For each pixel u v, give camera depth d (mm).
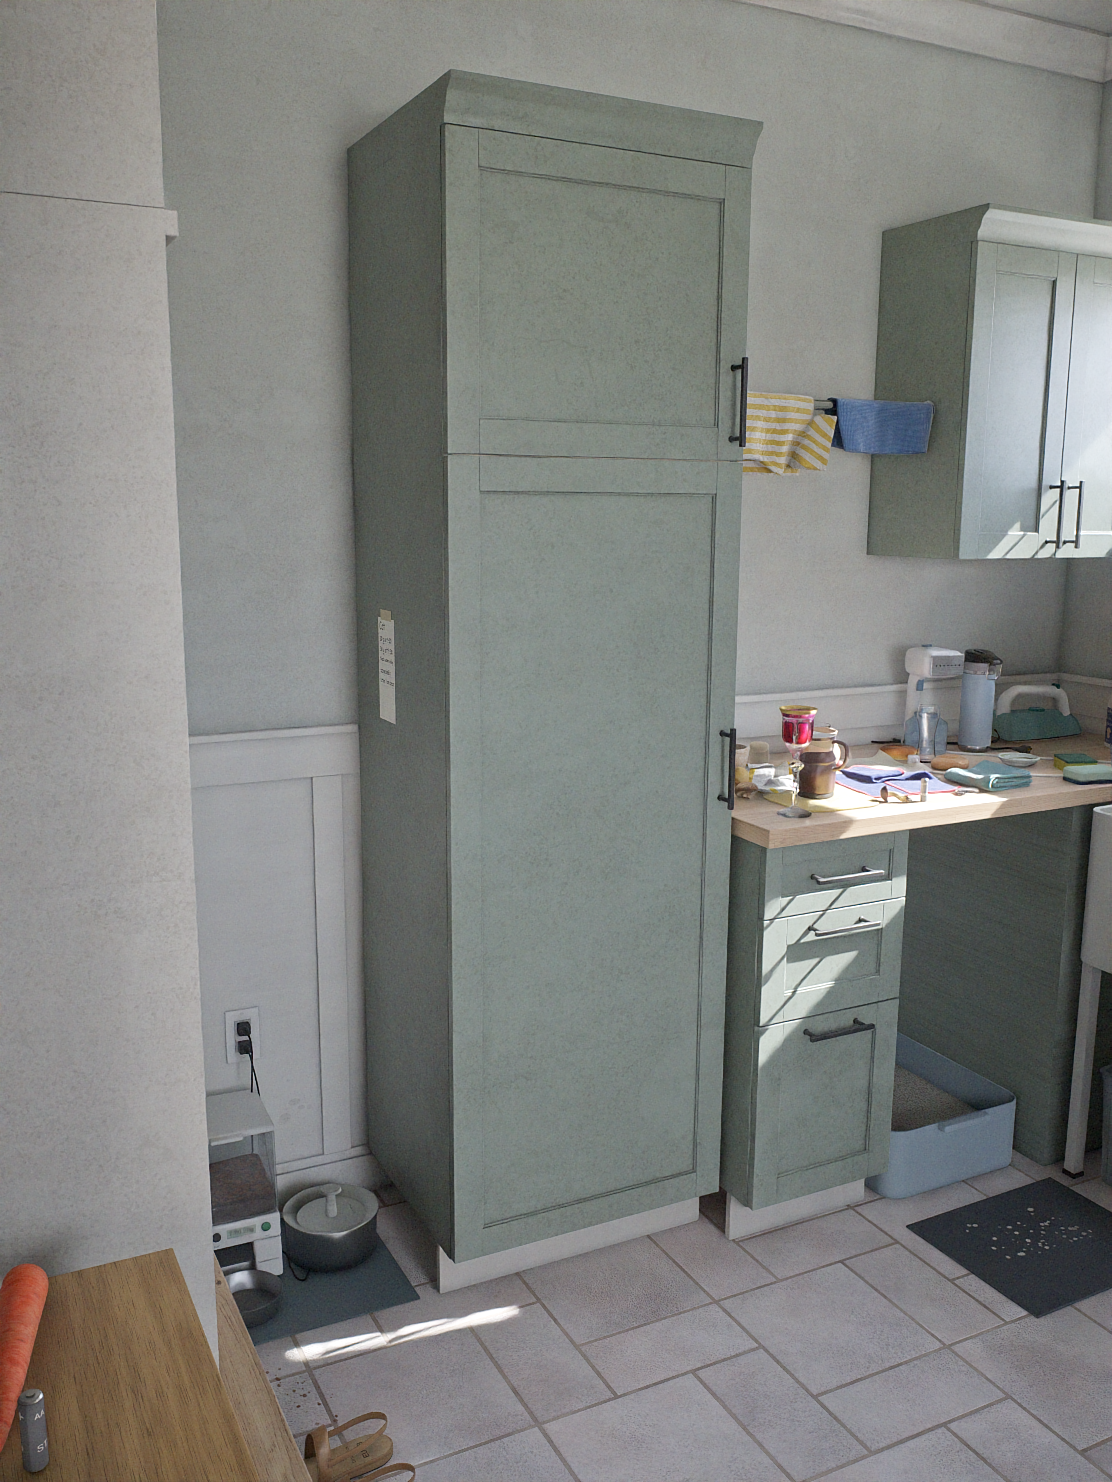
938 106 3104
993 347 2903
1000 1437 2128
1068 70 3253
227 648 2549
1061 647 3598
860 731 3322
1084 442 3081
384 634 2492
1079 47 3217
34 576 981
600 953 2464
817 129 2961
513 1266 2577
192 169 2370
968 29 3065
